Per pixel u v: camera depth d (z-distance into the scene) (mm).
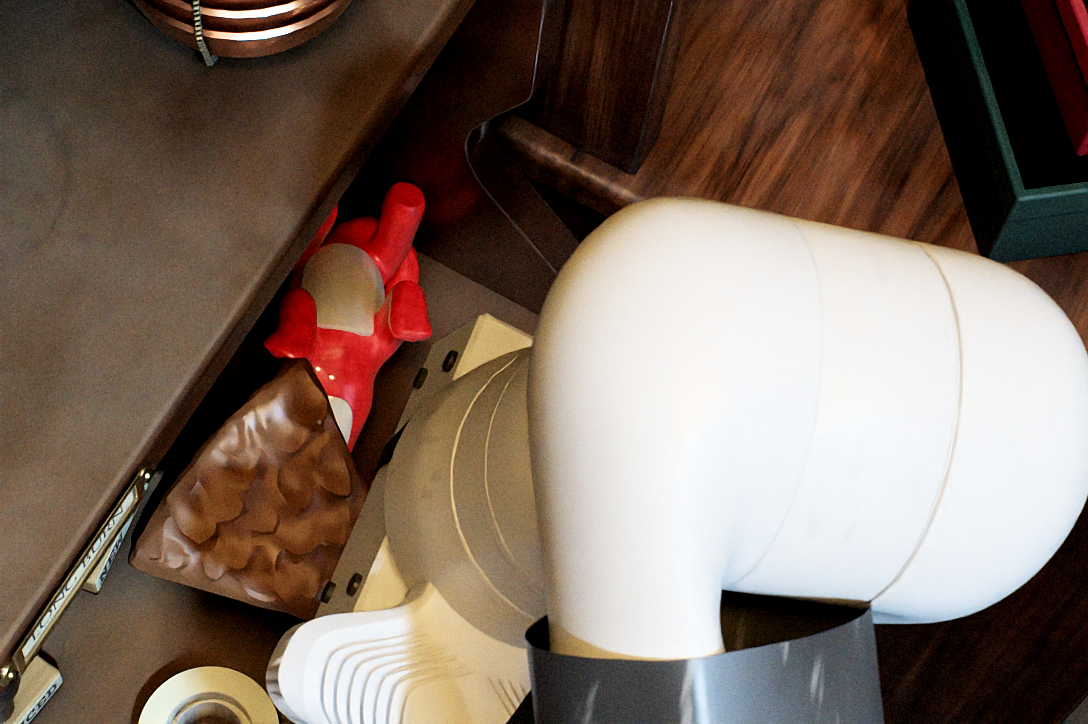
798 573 412
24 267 663
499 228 959
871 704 413
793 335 396
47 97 688
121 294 662
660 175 996
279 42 670
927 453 402
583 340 404
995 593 424
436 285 1010
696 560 392
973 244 994
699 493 391
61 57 694
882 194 1001
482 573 533
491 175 941
